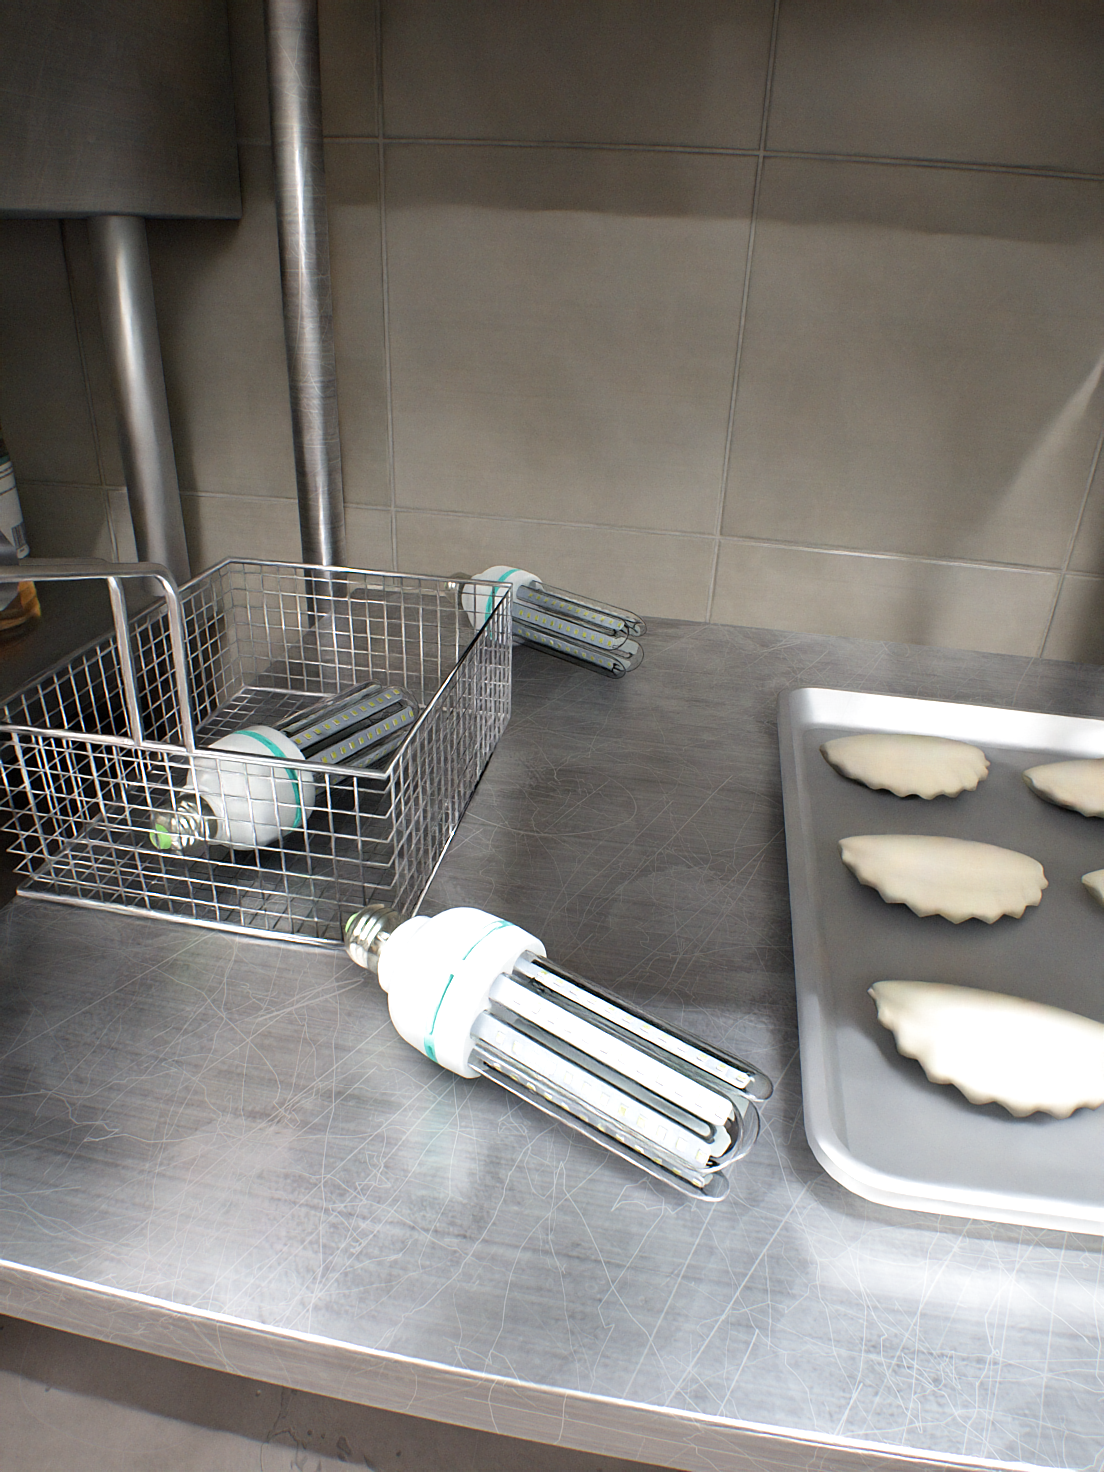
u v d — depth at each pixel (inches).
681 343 29.71
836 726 24.99
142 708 40.11
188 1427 16.32
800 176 26.95
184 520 35.54
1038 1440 9.78
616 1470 16.10
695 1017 15.46
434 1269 11.40
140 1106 13.32
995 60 24.73
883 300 28.13
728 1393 10.21
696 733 24.49
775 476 31.17
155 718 40.17
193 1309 10.77
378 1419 16.68
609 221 28.38
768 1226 12.11
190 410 33.44
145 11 23.24
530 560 34.01
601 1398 10.14
